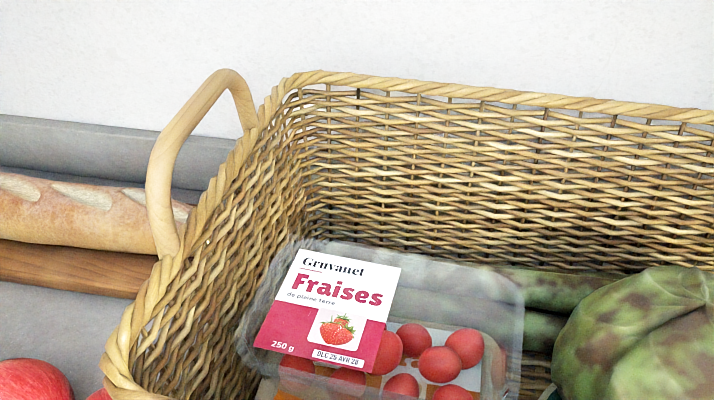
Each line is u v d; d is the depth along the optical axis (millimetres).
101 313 477
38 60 558
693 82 453
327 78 430
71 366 438
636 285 316
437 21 460
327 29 482
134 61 538
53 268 494
